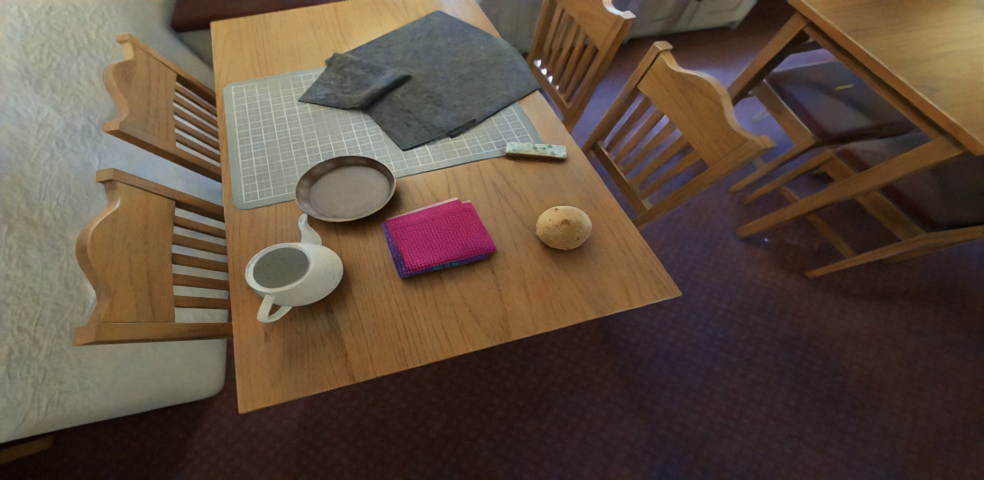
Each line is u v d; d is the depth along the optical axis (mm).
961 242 1075
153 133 635
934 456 1014
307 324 513
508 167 641
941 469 999
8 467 1038
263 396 469
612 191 1460
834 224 1370
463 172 637
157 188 587
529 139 669
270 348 498
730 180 1476
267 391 471
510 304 522
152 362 928
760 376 1120
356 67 751
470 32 823
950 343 1158
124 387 842
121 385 837
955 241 1032
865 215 1386
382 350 494
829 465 1007
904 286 1250
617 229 577
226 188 629
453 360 1159
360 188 616
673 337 1181
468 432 1061
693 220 1389
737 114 1652
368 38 825
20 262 719
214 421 1087
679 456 1024
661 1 1687
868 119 1046
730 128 568
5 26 822
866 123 1043
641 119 1647
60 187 834
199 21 1375
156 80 704
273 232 586
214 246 655
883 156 975
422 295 530
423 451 1040
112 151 996
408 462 1028
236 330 510
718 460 1017
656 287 530
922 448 1023
